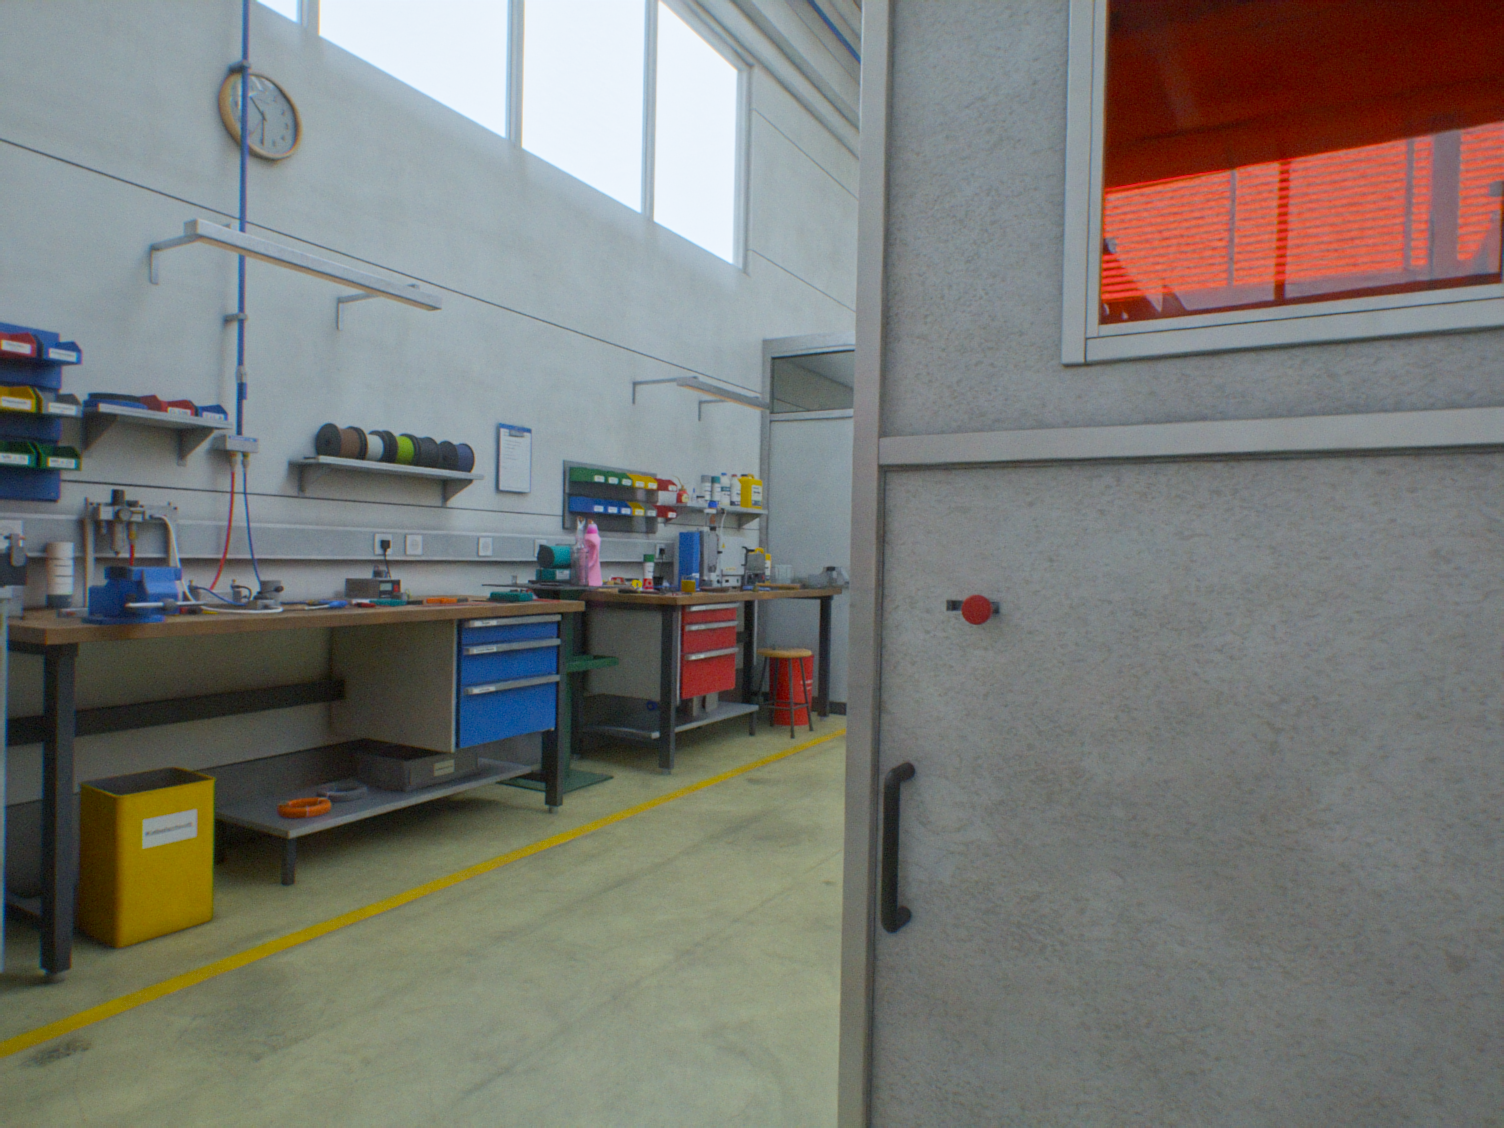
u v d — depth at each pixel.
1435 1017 0.980
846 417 6.554
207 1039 2.091
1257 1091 1.066
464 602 3.697
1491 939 0.956
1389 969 1.001
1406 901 0.993
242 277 3.343
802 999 2.341
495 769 3.934
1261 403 1.065
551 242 4.865
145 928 2.592
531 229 4.734
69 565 2.855
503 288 4.574
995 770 1.225
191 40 3.250
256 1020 2.179
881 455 1.291
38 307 2.871
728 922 2.821
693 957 2.571
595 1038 2.132
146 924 2.594
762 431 6.863
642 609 4.753
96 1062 1.989
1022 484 1.207
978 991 1.236
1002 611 1.220
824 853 3.497
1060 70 1.183
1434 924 0.981
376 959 2.515
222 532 3.334
